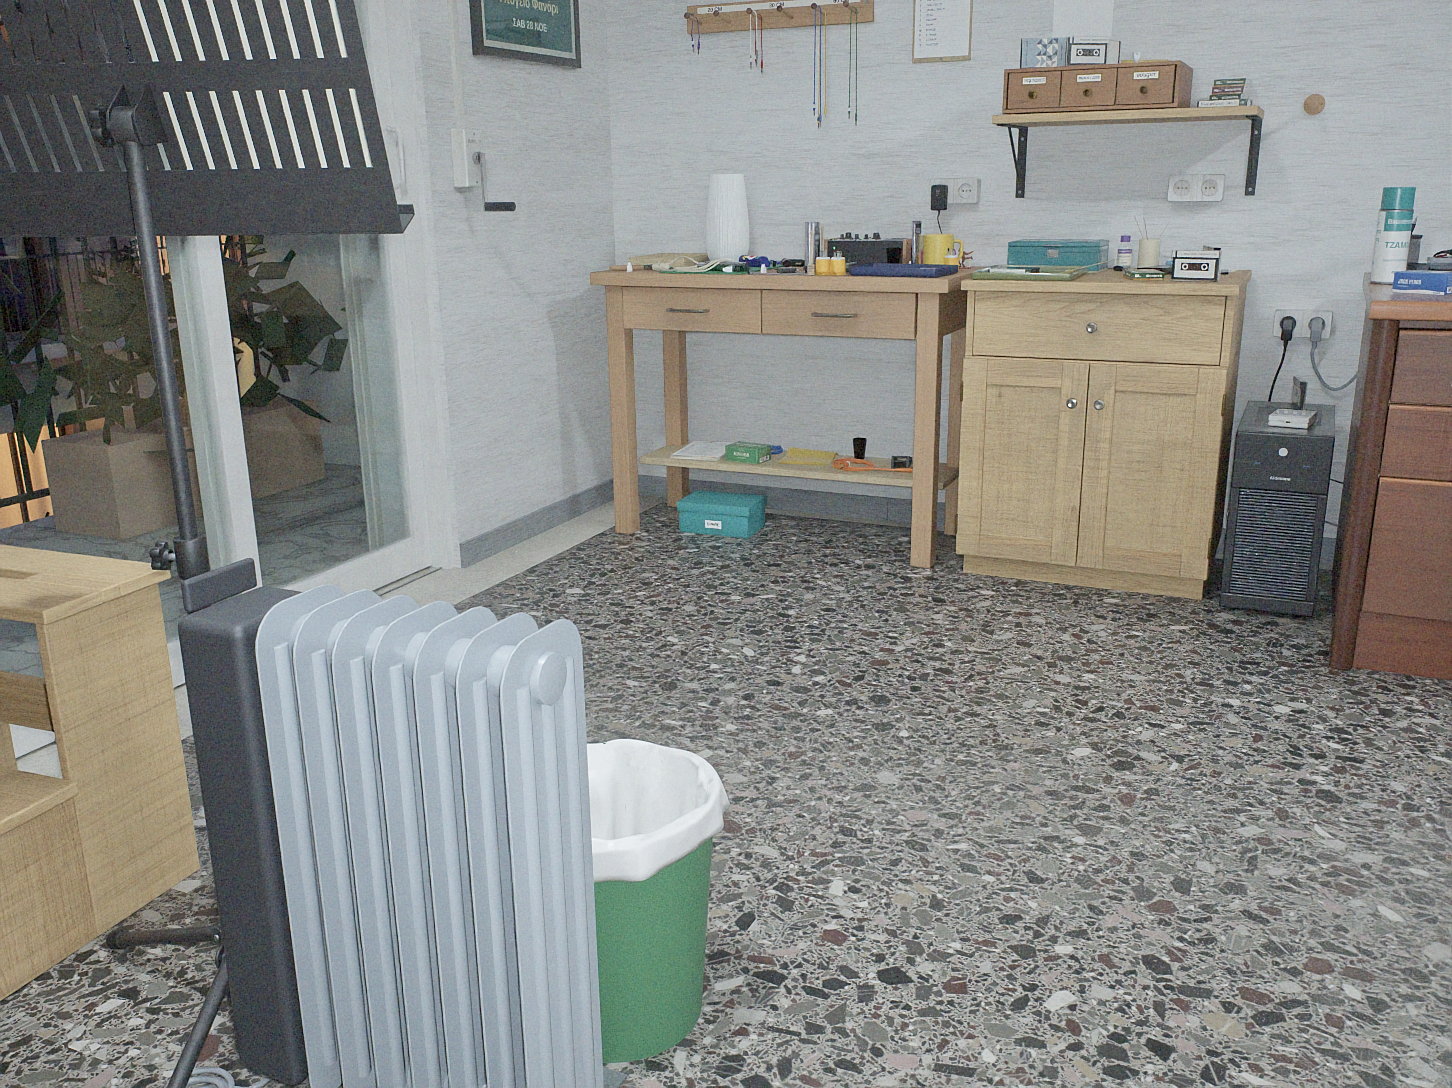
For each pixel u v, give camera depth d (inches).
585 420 153.44
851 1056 58.52
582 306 150.06
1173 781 84.43
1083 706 96.50
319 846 47.49
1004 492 123.71
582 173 146.99
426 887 47.93
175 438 52.79
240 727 47.69
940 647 109.00
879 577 128.30
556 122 141.00
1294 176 122.74
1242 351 128.77
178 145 51.41
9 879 63.28
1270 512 113.18
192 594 48.07
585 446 154.09
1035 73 119.25
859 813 80.79
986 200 135.43
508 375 137.69
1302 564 112.62
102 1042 60.35
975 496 124.72
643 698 99.23
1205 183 125.36
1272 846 76.15
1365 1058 57.96
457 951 46.94
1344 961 65.04
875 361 145.32
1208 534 116.38
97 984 64.74
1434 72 115.88
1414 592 99.43
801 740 91.39
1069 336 117.57
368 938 47.91
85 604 65.26
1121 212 130.11
